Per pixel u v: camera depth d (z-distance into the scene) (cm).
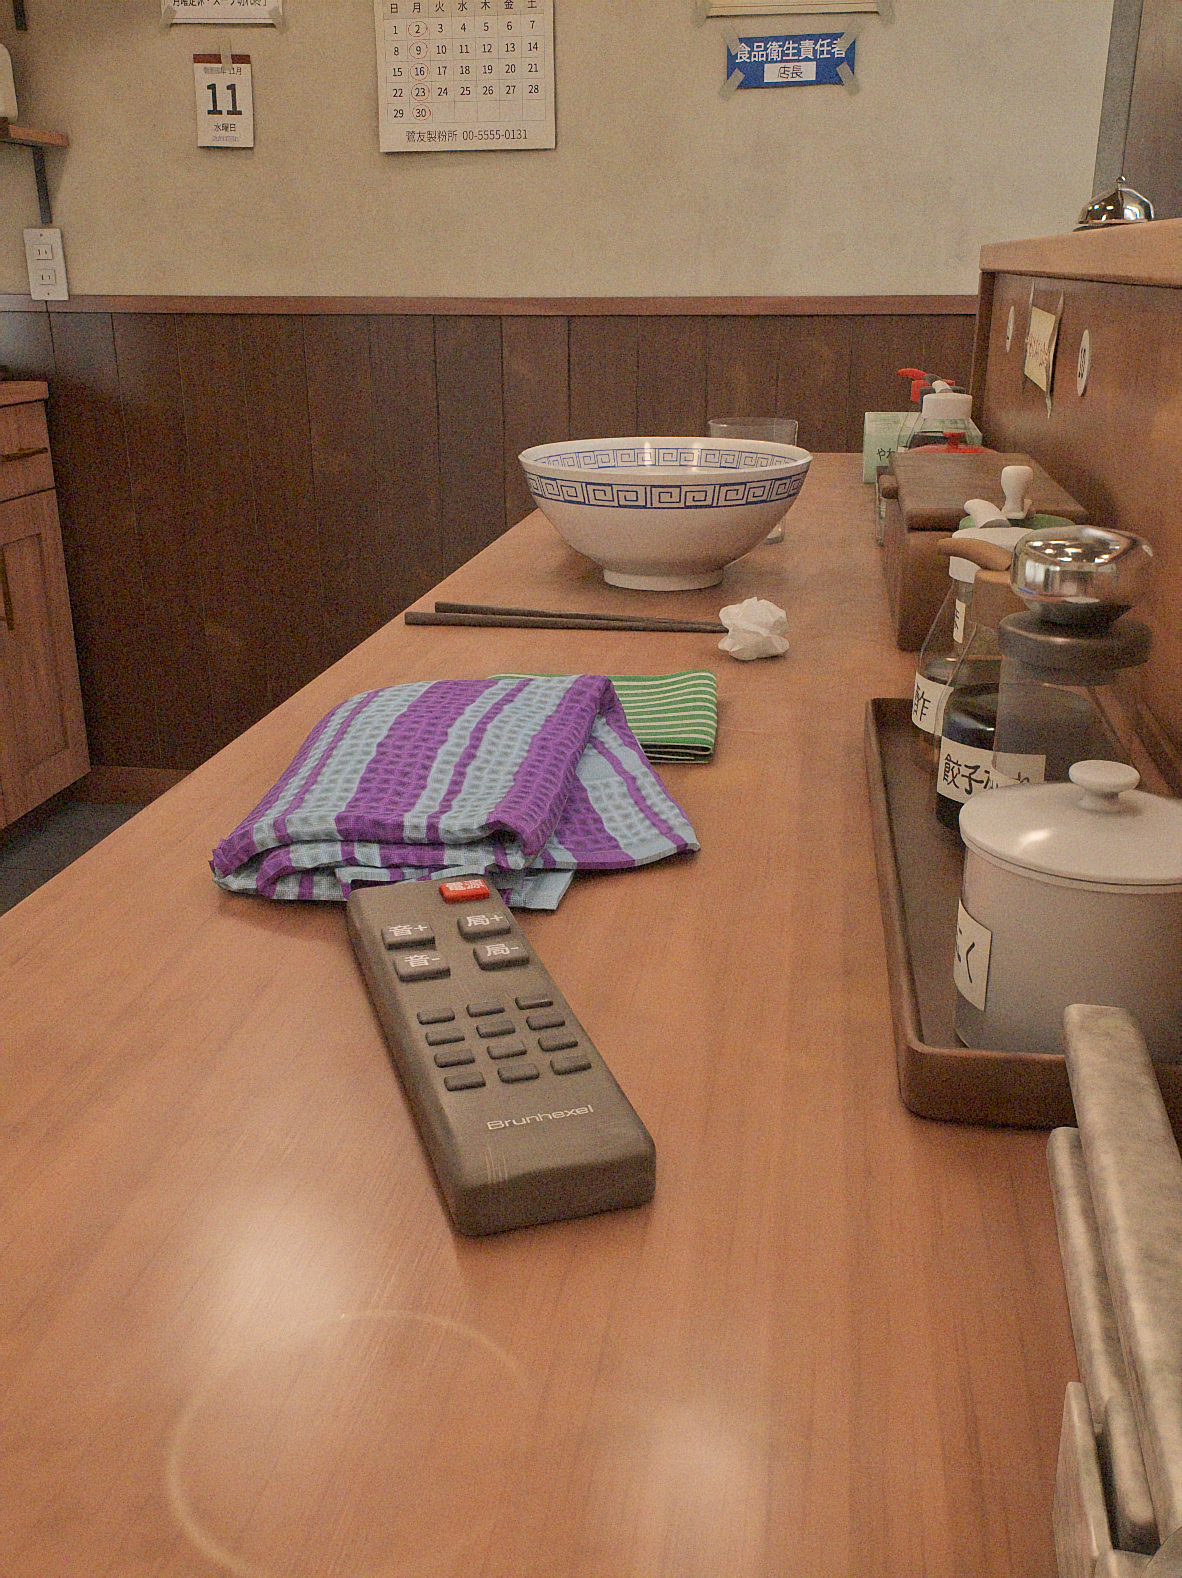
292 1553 26.3
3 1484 27.8
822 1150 37.9
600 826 56.8
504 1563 26.0
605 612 96.5
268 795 56.0
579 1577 25.7
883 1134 38.5
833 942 49.4
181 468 276.0
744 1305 32.3
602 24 239.4
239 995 46.0
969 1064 38.2
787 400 253.2
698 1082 41.0
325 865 51.5
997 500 86.3
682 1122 39.1
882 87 235.4
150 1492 27.6
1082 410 97.2
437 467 267.5
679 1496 27.4
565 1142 34.8
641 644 88.3
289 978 47.1
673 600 99.8
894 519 96.0
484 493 267.6
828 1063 41.9
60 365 273.6
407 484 269.5
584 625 91.9
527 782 54.4
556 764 56.4
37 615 276.9
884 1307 32.2
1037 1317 31.9
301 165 254.5
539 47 241.5
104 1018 44.7
